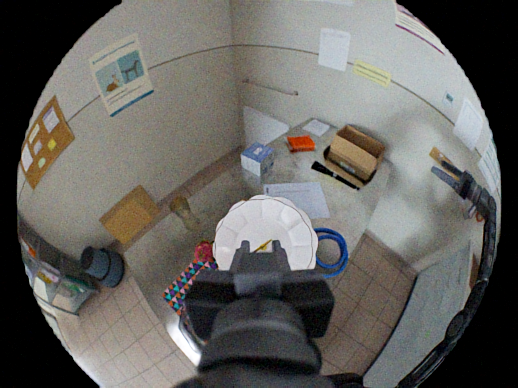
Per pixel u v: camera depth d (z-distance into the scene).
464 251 0.621
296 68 1.053
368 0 0.280
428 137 0.663
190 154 1.800
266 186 0.851
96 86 0.639
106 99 0.777
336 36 0.666
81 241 1.126
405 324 0.855
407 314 0.933
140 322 1.117
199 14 0.771
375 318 1.122
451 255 0.809
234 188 0.848
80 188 0.946
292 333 0.075
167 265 0.627
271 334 0.069
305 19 0.681
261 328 0.074
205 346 0.066
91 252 1.078
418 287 1.049
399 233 1.263
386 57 0.556
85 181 0.967
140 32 0.591
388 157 0.996
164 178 1.707
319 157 0.975
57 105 0.410
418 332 0.627
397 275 1.328
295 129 1.147
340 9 0.476
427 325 0.588
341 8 0.465
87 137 0.811
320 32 0.708
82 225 1.088
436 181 0.754
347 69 0.803
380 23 0.393
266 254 0.132
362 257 1.486
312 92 1.122
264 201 0.335
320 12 0.575
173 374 0.856
